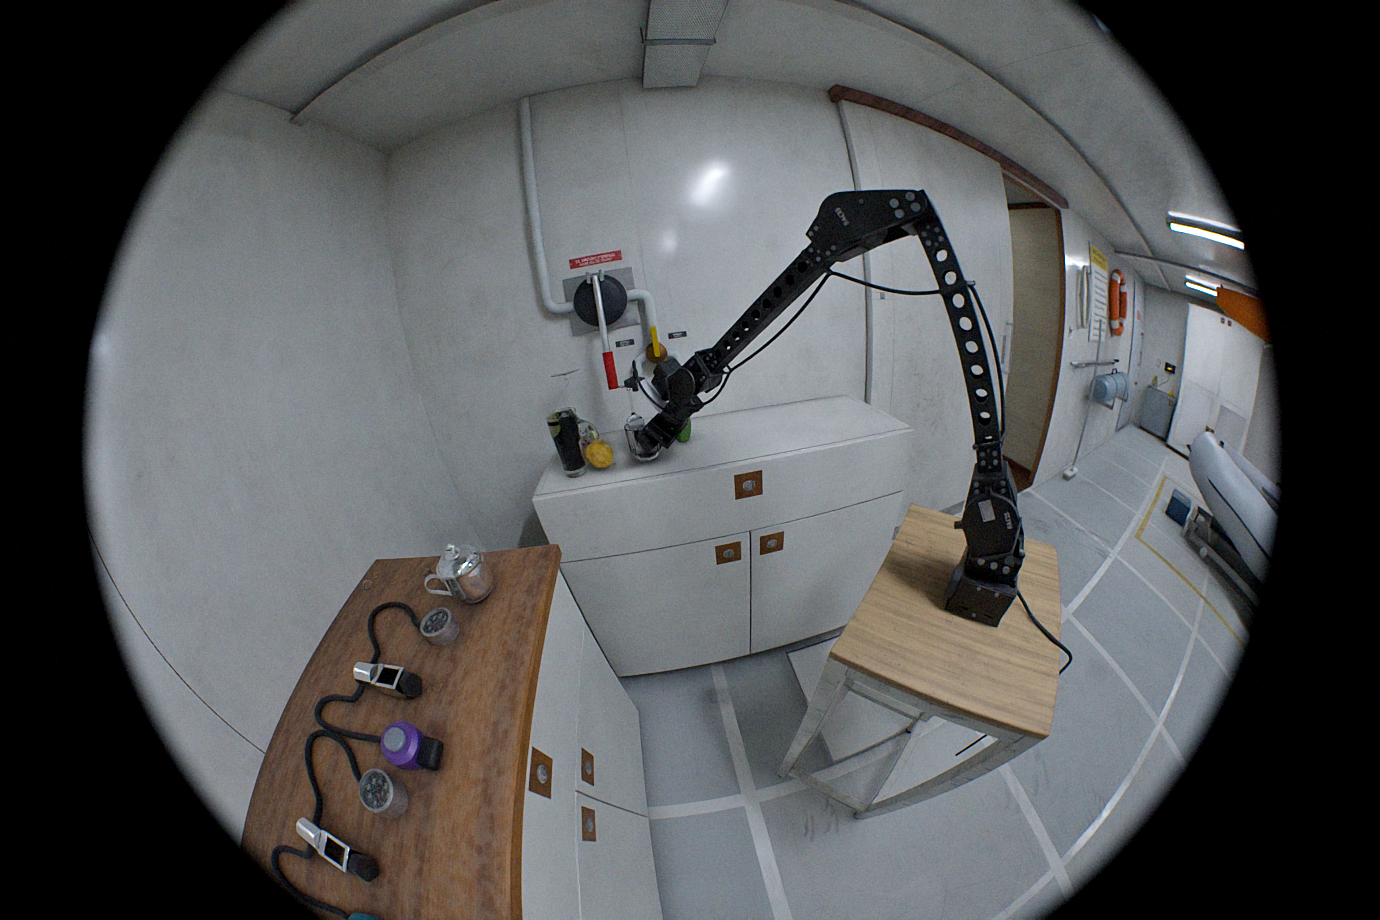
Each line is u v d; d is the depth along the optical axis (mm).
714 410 1074
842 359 1059
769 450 793
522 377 946
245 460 256
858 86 582
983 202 796
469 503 1085
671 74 552
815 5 243
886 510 890
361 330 615
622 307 856
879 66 442
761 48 466
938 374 1087
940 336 1023
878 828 425
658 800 659
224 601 144
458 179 657
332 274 471
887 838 381
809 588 974
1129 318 1215
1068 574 915
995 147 648
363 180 481
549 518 744
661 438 735
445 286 791
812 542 888
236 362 227
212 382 172
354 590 482
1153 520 732
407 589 503
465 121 568
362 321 615
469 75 381
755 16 331
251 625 186
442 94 407
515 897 84
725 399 1064
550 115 624
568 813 280
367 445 637
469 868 98
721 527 818
